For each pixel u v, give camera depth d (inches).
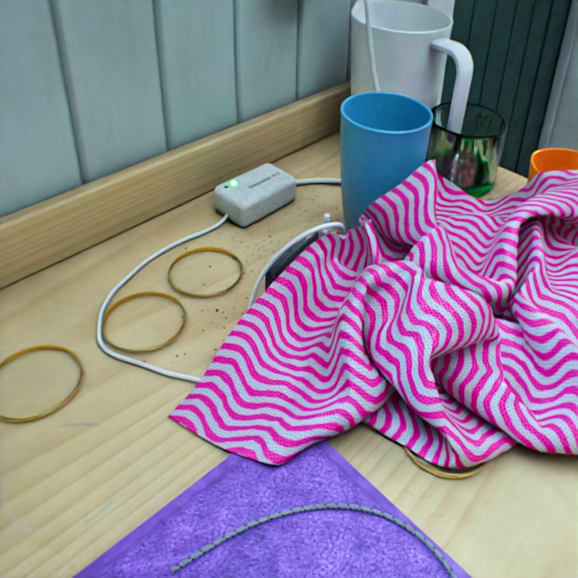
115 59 20.90
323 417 15.66
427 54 25.58
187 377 17.52
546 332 17.27
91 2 19.54
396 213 20.12
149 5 21.13
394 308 17.08
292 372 17.92
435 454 15.80
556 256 21.43
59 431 15.98
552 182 22.94
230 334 18.07
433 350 15.21
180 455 15.63
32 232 20.23
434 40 25.33
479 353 16.97
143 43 21.50
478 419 16.69
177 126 23.97
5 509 14.21
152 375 17.67
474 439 15.68
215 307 20.14
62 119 20.24
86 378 17.44
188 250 22.51
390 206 20.22
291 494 14.72
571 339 18.21
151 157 23.56
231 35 24.35
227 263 22.03
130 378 17.54
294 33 27.00
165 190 23.89
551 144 70.63
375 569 13.42
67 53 19.57
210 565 13.27
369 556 13.64
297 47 27.69
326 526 14.13
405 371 15.36
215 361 17.68
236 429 16.19
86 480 14.92
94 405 16.71
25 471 15.01
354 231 20.26
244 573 13.18
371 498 14.77
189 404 16.82
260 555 13.51
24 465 15.14
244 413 16.63
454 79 50.89
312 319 19.38
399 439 16.12
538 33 60.52
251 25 24.95
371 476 15.48
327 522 14.21
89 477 14.99
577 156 25.32
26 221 19.93
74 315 19.44
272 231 23.80
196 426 16.27
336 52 29.66
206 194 25.66
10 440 15.68
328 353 17.51
